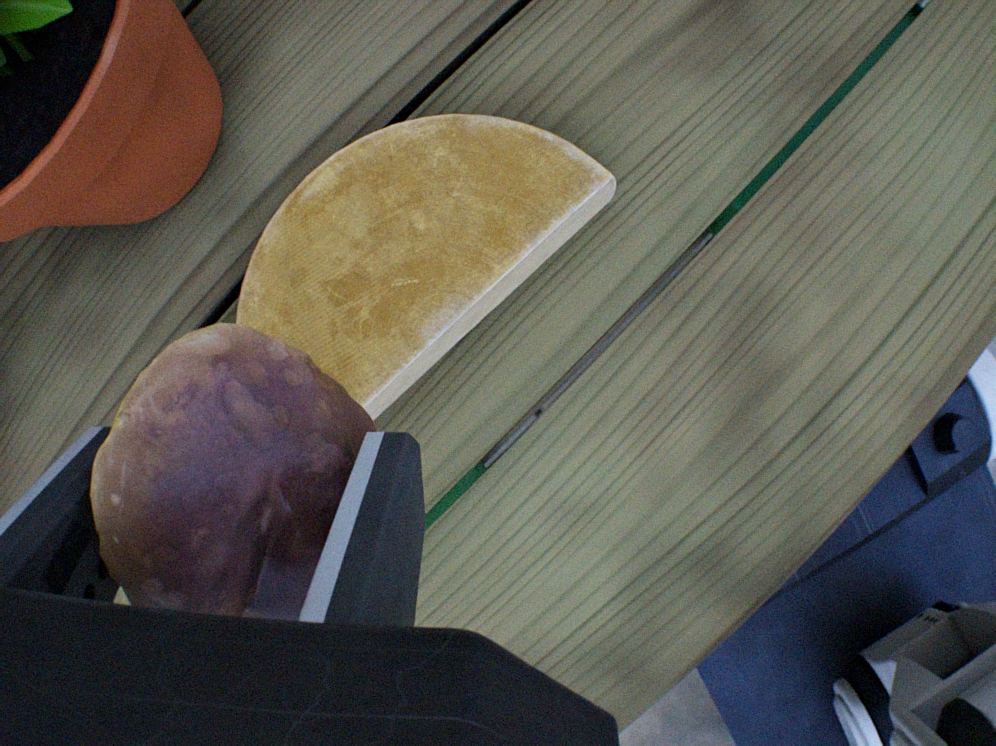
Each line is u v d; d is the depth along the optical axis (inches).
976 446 31.86
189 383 4.57
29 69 7.41
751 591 9.87
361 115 10.49
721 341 9.95
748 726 34.50
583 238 10.16
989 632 22.99
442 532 10.31
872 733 27.57
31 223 7.33
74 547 4.34
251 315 9.45
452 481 10.30
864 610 33.98
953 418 31.17
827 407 9.79
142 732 2.27
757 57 9.92
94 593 4.54
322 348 9.31
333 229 9.35
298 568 5.07
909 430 9.65
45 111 7.36
